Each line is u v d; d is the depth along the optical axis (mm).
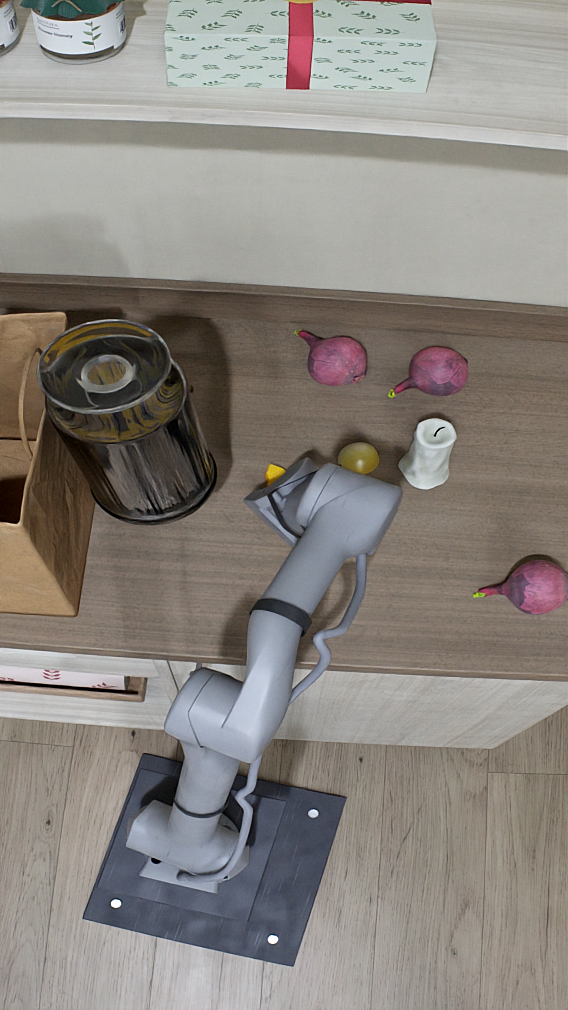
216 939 1770
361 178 1109
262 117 751
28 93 748
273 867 1842
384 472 1269
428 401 1323
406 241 1216
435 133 758
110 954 1757
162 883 1112
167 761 1933
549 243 1200
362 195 1138
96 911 1784
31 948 1753
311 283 1313
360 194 1136
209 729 756
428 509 1247
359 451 1231
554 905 1834
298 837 1872
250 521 1229
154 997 1721
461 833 1899
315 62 732
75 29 728
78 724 1971
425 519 1241
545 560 1221
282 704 759
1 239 1246
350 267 1274
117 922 1776
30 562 981
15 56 771
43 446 940
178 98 750
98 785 1914
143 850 1021
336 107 751
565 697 1383
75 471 1094
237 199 1156
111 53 775
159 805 1044
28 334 1016
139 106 744
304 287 1323
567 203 1126
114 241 1243
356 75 745
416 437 1175
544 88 776
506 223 1169
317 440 1287
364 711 1546
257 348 1351
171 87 756
